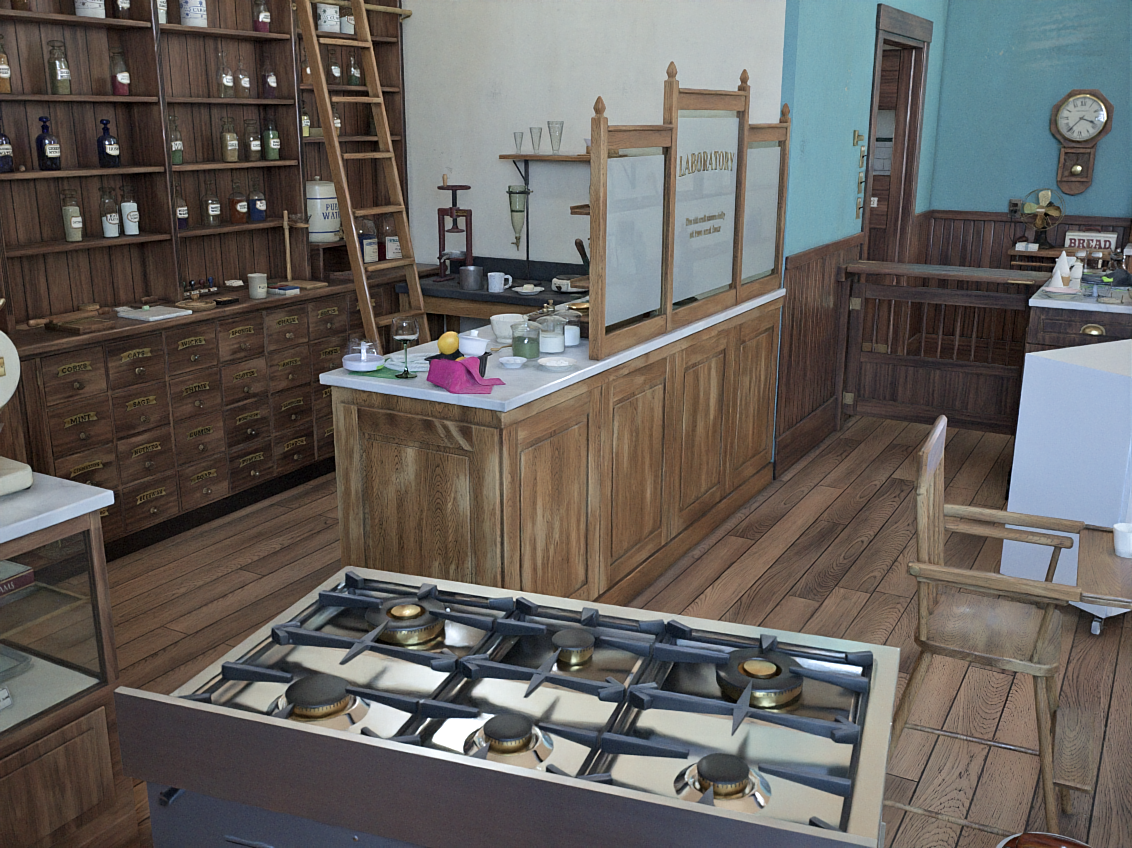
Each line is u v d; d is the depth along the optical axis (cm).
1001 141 720.4
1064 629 371.9
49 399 388.2
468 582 318.4
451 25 549.7
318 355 507.9
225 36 478.7
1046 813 234.6
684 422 416.8
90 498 227.5
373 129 569.1
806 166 503.7
